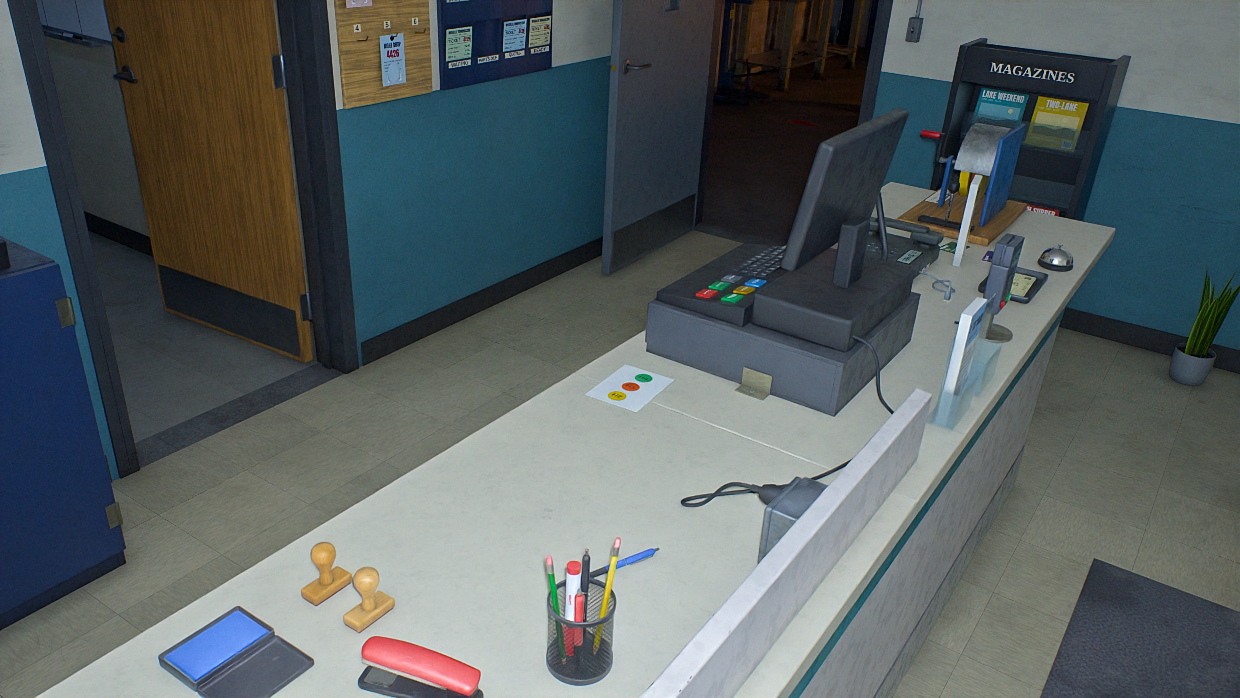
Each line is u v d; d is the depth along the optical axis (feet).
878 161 5.980
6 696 7.359
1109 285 13.929
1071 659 8.208
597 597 4.186
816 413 5.724
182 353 12.398
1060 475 10.832
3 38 7.847
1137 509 10.312
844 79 31.721
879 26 14.438
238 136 11.253
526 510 4.724
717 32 16.468
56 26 14.338
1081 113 13.203
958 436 5.567
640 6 13.909
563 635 3.836
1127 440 11.601
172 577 8.614
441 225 12.784
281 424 10.983
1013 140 8.747
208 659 3.705
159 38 11.308
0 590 7.769
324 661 3.783
